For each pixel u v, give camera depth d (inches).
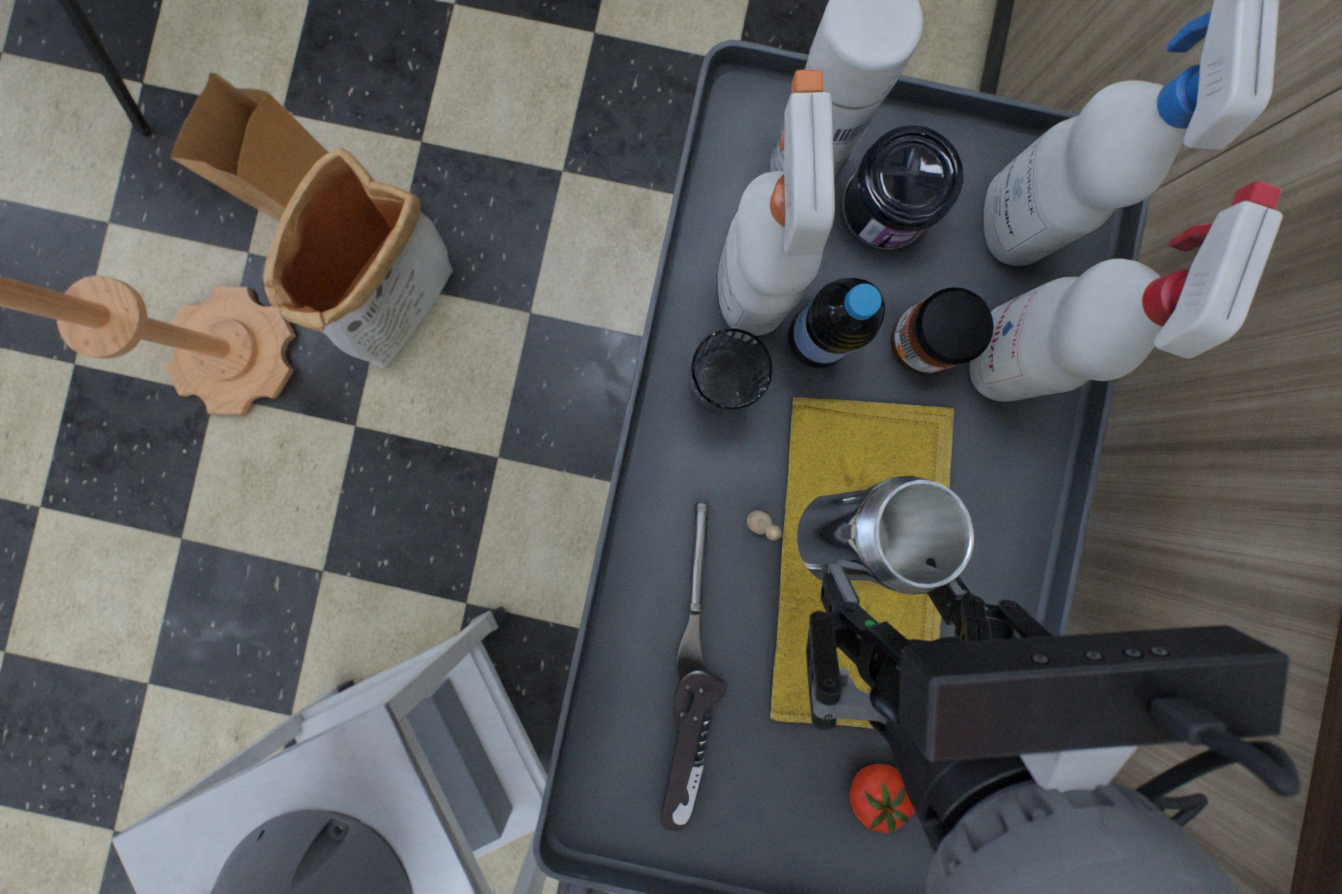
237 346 57.45
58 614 58.52
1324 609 20.50
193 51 60.17
